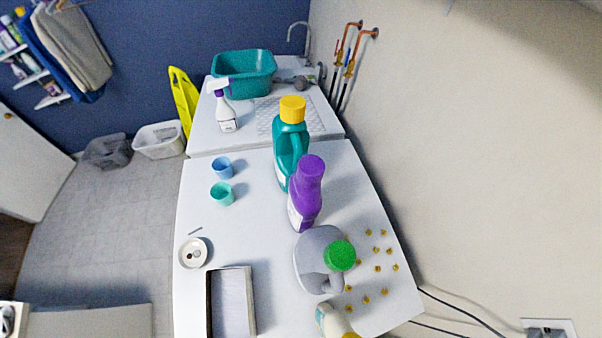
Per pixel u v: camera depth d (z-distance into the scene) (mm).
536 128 210
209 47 1229
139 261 1149
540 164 213
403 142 600
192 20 1008
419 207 569
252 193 533
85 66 736
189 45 1160
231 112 596
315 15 1080
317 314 337
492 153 308
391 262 456
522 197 253
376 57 628
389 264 452
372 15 568
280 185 534
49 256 962
